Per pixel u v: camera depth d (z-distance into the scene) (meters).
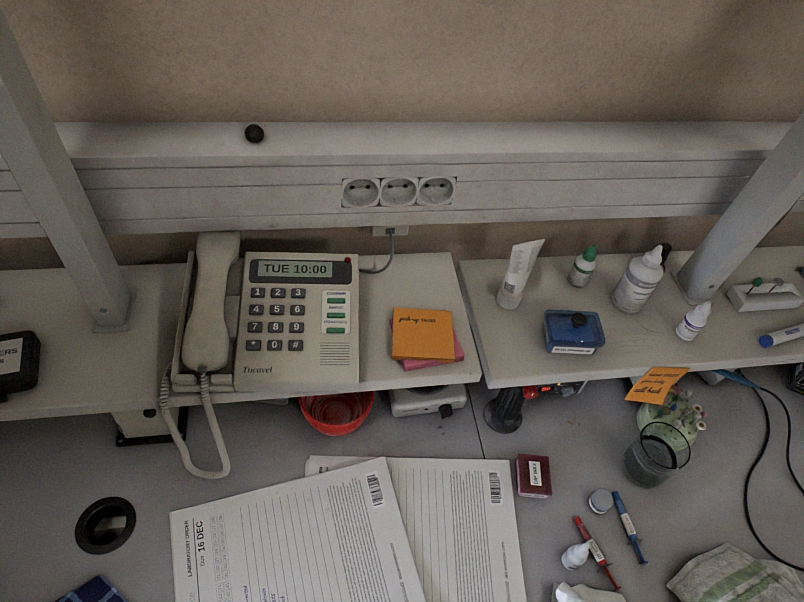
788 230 0.976
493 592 0.776
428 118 0.699
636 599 0.791
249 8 0.570
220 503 0.811
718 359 0.806
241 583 0.750
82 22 0.557
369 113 0.681
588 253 0.823
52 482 0.808
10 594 0.719
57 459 0.828
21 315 0.711
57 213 0.557
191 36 0.582
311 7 0.578
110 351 0.693
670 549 0.838
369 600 0.752
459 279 0.873
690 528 0.861
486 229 0.862
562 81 0.688
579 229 0.893
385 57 0.631
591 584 0.797
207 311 0.656
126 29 0.568
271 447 0.873
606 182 0.741
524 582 0.790
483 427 0.930
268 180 0.657
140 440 0.851
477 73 0.662
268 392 0.685
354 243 0.842
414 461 0.879
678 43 0.672
